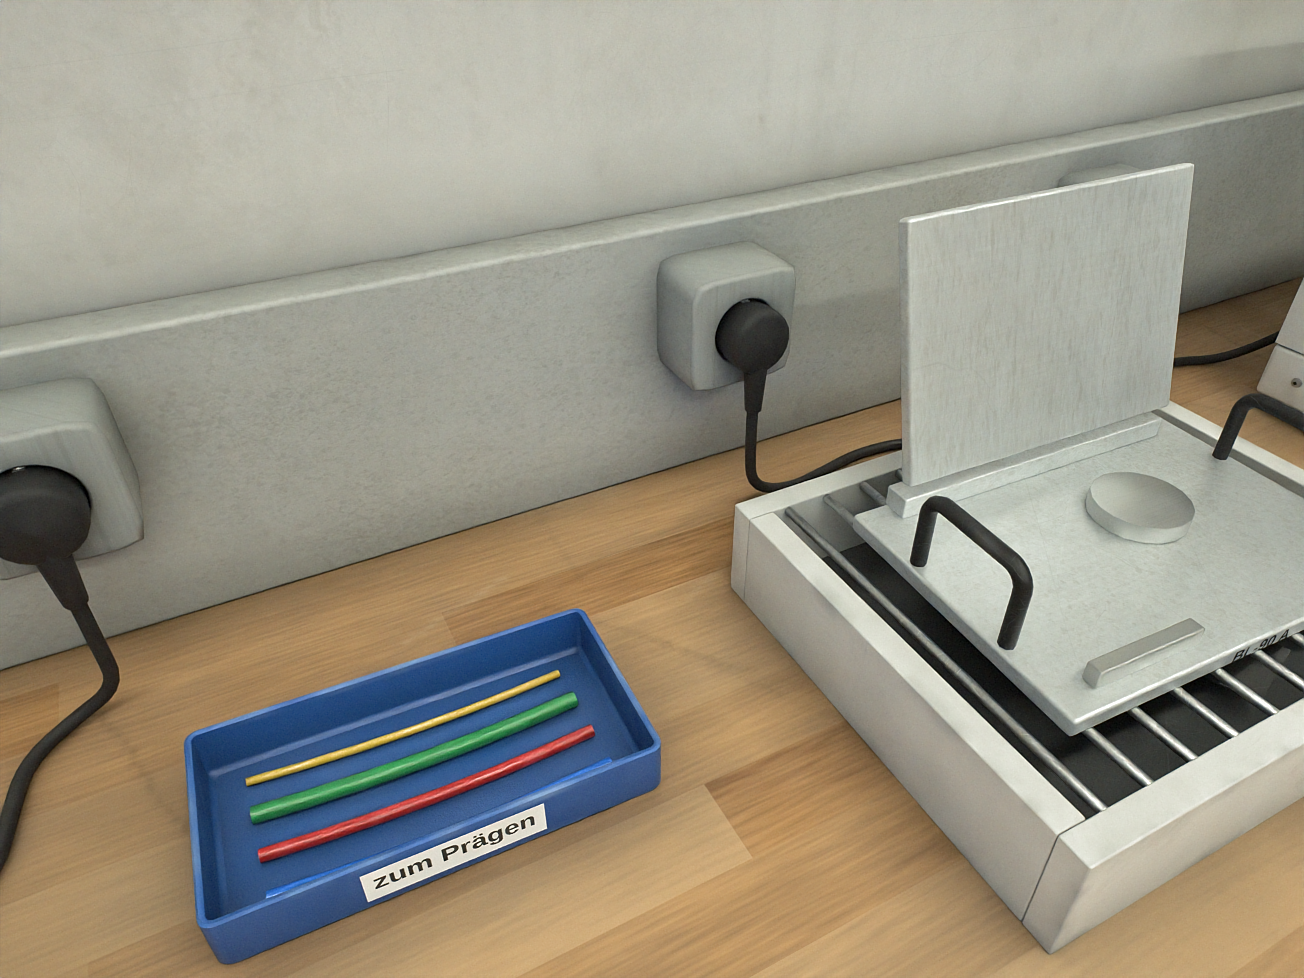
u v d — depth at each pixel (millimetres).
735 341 513
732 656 488
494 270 491
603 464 597
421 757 422
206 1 399
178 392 448
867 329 645
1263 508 478
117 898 381
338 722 444
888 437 660
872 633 418
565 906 377
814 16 536
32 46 380
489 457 552
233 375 456
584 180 522
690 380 539
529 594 528
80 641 492
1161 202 469
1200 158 717
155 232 436
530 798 384
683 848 398
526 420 551
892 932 368
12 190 402
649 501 599
